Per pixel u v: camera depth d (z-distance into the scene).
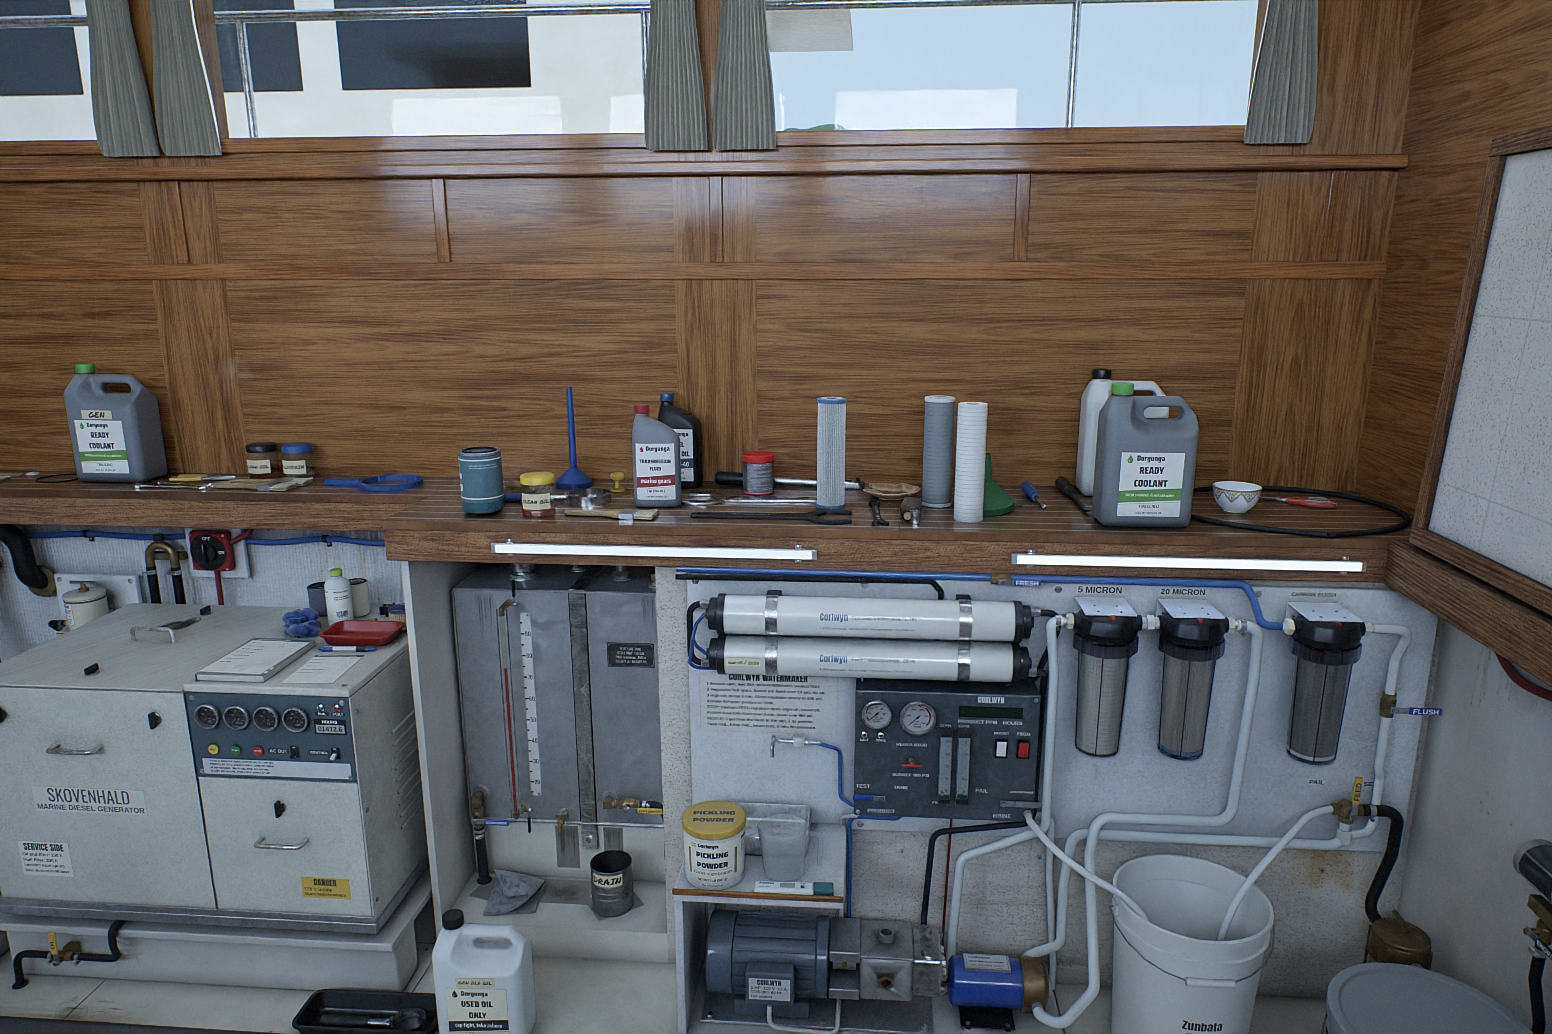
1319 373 2.429
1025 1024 2.162
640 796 2.569
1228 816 2.144
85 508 2.530
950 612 2.074
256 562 2.778
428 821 2.407
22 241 2.618
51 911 2.327
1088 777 2.222
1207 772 2.196
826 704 2.231
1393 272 2.323
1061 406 2.498
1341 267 2.361
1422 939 2.043
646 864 2.619
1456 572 1.828
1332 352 2.415
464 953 2.139
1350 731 2.148
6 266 2.629
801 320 2.501
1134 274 2.403
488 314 2.562
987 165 2.338
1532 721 1.812
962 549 2.122
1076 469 2.493
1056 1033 2.136
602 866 2.554
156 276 2.602
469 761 2.586
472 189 2.492
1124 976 2.095
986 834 2.275
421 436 2.653
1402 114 2.282
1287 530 2.086
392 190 2.509
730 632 2.129
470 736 2.569
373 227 2.534
